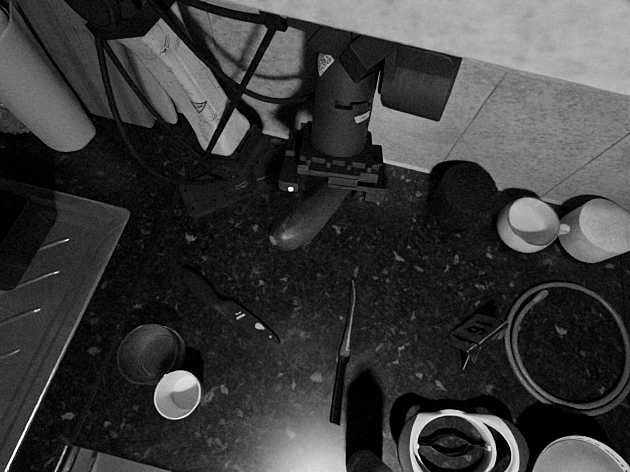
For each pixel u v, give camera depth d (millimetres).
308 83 583
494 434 561
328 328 601
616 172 603
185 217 654
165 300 600
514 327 614
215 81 468
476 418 537
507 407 576
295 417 552
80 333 574
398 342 601
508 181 692
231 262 630
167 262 623
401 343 600
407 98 300
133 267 616
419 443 550
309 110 641
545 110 523
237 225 655
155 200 661
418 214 686
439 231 677
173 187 673
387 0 116
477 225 686
